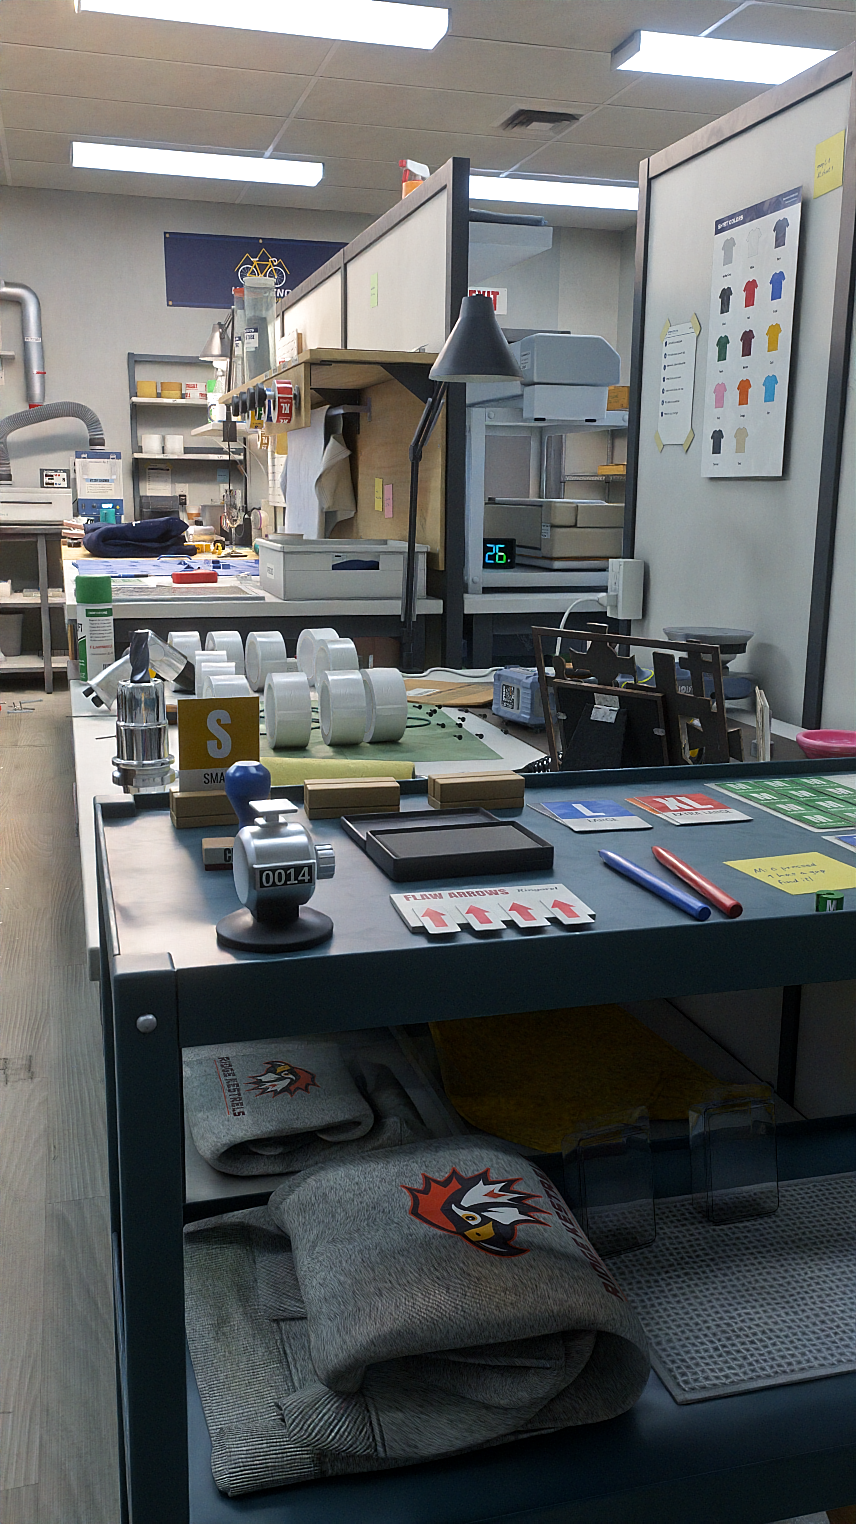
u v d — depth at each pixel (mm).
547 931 734
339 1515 775
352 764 1487
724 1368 903
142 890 800
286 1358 901
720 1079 2095
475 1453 824
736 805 1035
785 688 2141
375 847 860
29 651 7593
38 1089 2476
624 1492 779
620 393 7447
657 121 5743
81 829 1405
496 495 8350
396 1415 815
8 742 5789
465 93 5365
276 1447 800
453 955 677
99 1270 1911
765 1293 986
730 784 1102
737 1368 903
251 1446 801
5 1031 2736
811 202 2012
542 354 2671
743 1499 803
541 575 2894
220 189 7136
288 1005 657
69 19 4603
